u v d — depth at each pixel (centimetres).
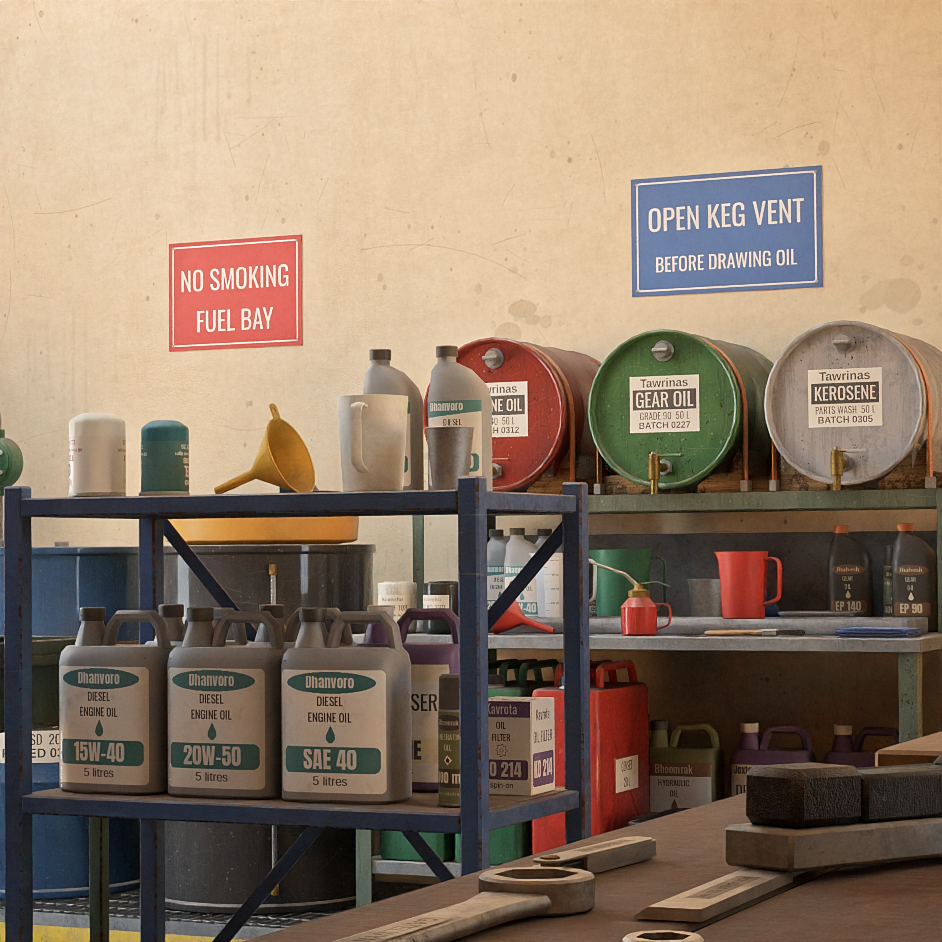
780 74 596.8
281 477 379.7
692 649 522.2
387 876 636.0
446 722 366.7
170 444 389.0
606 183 615.5
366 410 373.5
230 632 576.2
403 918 96.4
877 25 586.8
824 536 585.4
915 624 522.0
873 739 582.4
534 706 384.2
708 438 554.0
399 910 98.6
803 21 594.7
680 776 570.3
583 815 392.0
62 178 685.1
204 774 381.9
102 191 679.3
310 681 374.2
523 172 625.2
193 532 585.5
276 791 380.5
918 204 581.4
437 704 388.5
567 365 585.0
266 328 655.6
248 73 660.5
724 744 598.1
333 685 372.8
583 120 618.6
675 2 608.9
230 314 660.4
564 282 619.6
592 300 616.2
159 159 671.7
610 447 564.0
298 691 375.0
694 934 85.5
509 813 366.5
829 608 572.4
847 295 588.2
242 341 658.6
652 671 606.6
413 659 390.0
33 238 688.7
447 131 634.7
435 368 395.4
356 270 644.8
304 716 374.4
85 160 682.0
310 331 650.2
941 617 531.9
